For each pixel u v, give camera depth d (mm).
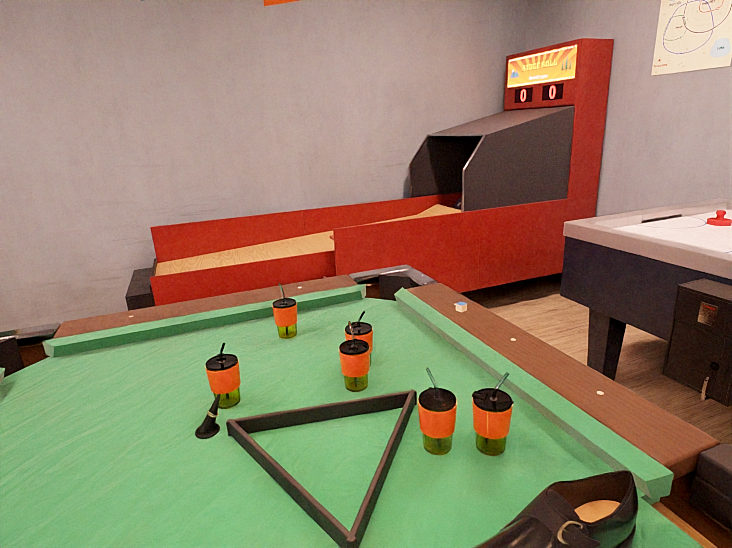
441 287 1419
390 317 1316
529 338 1065
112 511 681
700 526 732
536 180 3034
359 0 3145
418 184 3520
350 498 683
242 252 3012
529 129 2904
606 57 2966
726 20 2370
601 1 3023
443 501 670
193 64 2876
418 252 2832
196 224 2986
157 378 1047
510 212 3014
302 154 3284
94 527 654
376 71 3321
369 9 3186
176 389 998
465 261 2985
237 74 2985
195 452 798
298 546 609
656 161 2845
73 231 2878
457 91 3605
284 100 3138
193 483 727
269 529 637
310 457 772
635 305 1831
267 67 3041
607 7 2990
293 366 1071
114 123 2804
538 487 687
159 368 1091
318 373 1035
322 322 1305
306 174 3334
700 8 2475
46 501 705
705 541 721
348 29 3169
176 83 2870
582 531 520
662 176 2825
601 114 3078
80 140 2762
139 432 859
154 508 682
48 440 849
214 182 3112
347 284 1487
